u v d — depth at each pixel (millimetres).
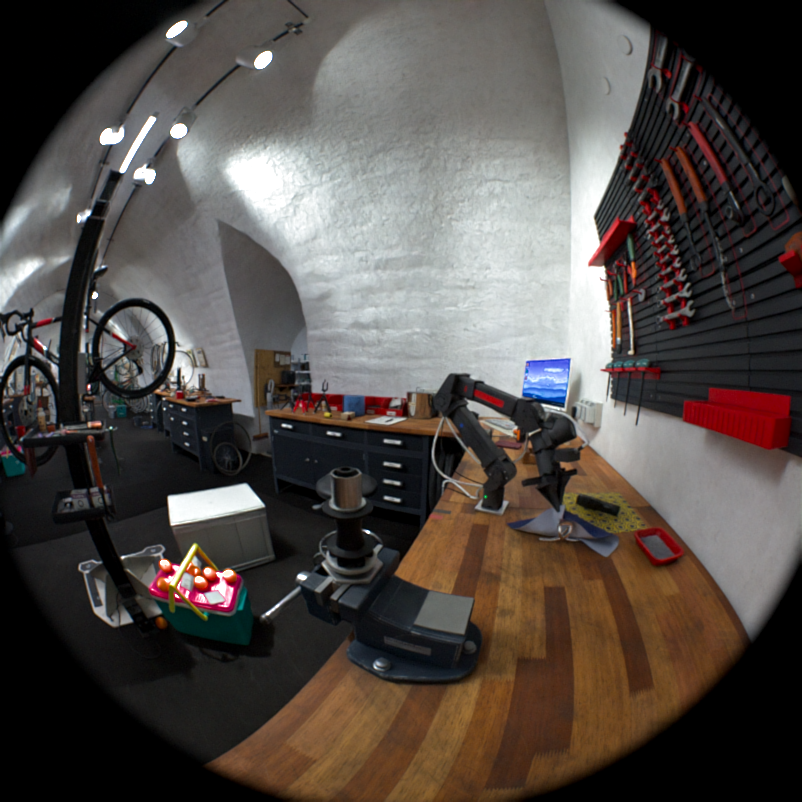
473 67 695
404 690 174
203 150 1131
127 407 5553
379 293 2273
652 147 303
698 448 367
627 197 567
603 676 118
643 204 461
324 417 2137
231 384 3578
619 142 478
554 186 1266
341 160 1426
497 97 857
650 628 155
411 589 287
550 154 1093
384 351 2516
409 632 217
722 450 271
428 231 1798
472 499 754
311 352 2821
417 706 147
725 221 171
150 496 1643
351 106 1030
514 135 1065
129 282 2864
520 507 677
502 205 1496
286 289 3354
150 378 5358
